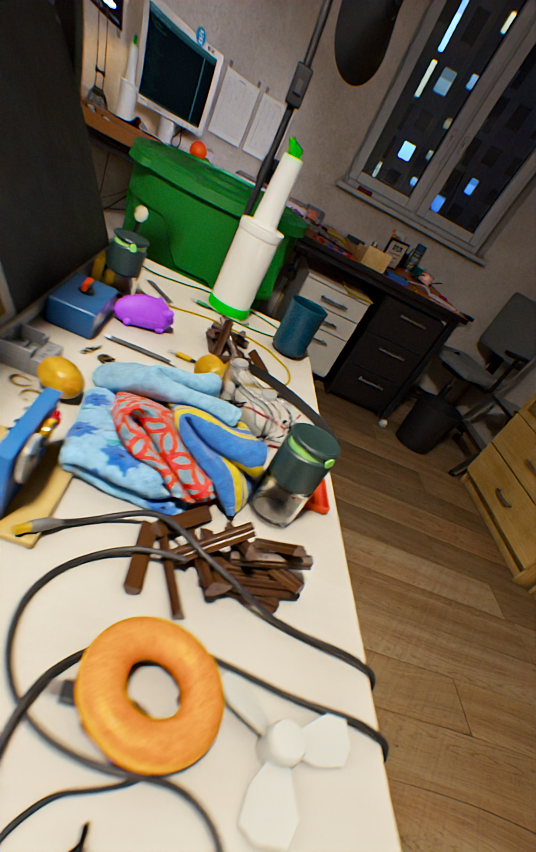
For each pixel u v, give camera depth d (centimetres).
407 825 114.5
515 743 148.6
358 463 247.6
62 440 50.6
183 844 28.4
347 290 271.1
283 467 50.0
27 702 29.5
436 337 274.4
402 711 139.4
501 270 327.1
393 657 154.1
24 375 56.3
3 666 31.2
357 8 127.0
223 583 41.6
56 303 65.9
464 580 206.2
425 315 269.4
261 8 263.8
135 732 28.4
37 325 66.0
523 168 303.2
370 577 180.1
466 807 125.1
